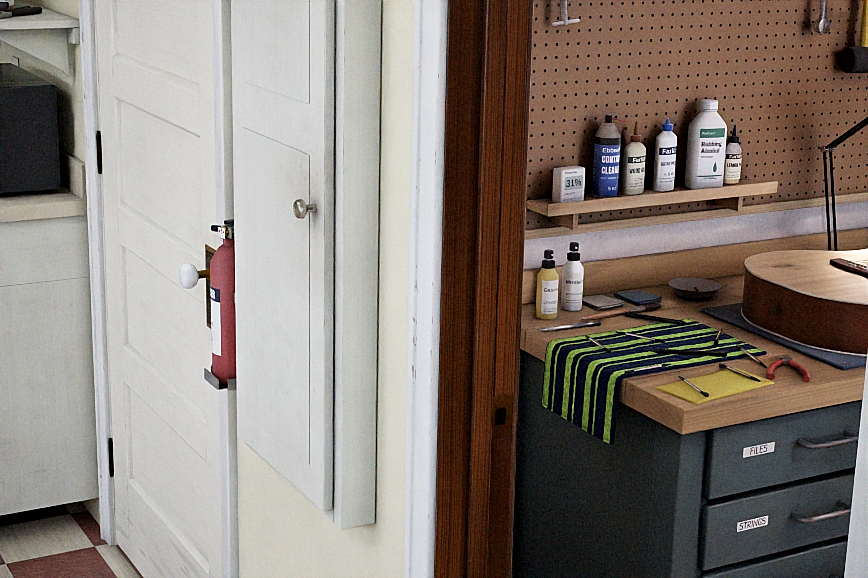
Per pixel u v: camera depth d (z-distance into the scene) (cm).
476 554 231.1
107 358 379.5
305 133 233.6
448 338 220.2
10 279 374.1
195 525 336.3
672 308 305.2
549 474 296.8
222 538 312.0
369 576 251.6
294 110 236.4
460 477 227.5
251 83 250.7
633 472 271.1
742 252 330.8
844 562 279.1
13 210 369.2
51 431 389.3
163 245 330.3
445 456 225.2
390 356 235.2
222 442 305.4
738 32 314.5
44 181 380.3
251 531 300.1
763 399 255.6
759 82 320.6
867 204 351.4
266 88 245.2
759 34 317.4
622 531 276.3
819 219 345.1
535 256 308.9
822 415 266.6
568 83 296.9
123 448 376.6
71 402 390.0
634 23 301.1
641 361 269.9
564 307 301.6
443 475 225.9
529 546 306.9
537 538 303.7
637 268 317.6
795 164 331.4
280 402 255.1
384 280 234.1
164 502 355.2
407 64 219.3
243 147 257.1
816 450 268.1
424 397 223.3
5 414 382.1
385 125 227.8
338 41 224.1
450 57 208.7
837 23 327.1
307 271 238.6
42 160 378.7
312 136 231.4
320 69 226.0
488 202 216.3
